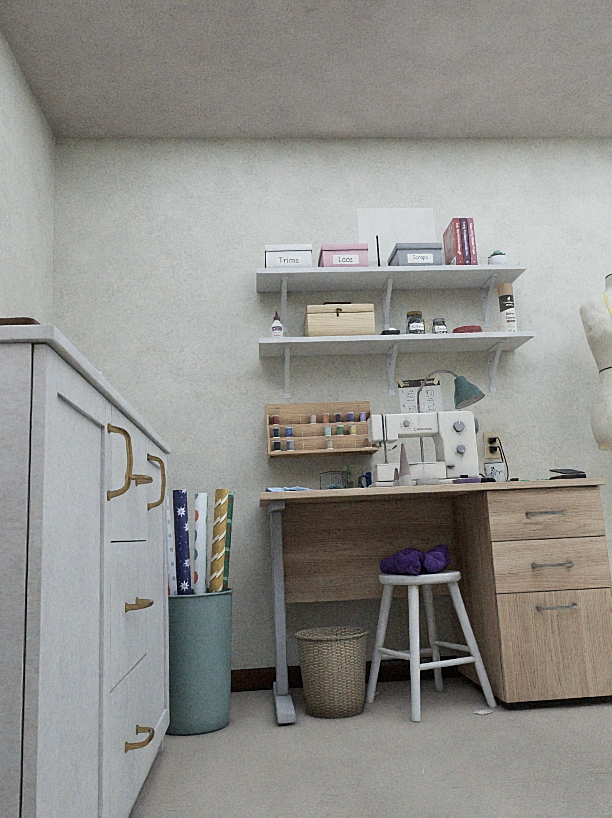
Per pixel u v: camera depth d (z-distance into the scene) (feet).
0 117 7.963
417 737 6.640
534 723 6.914
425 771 5.701
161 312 9.906
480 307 10.293
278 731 7.075
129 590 4.814
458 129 10.577
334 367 9.948
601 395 9.143
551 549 7.705
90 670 3.739
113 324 9.819
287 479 9.593
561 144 10.917
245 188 10.366
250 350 9.900
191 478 9.495
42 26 8.070
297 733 6.970
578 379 10.197
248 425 9.694
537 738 6.428
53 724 3.043
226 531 8.018
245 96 9.534
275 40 8.484
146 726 5.332
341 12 8.080
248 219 10.276
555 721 6.948
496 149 10.812
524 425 10.001
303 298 10.109
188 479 9.490
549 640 7.516
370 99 9.736
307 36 8.443
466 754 6.076
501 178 10.724
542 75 9.397
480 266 9.600
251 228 10.253
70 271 9.918
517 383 10.113
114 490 4.214
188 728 7.087
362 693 7.654
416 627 7.534
